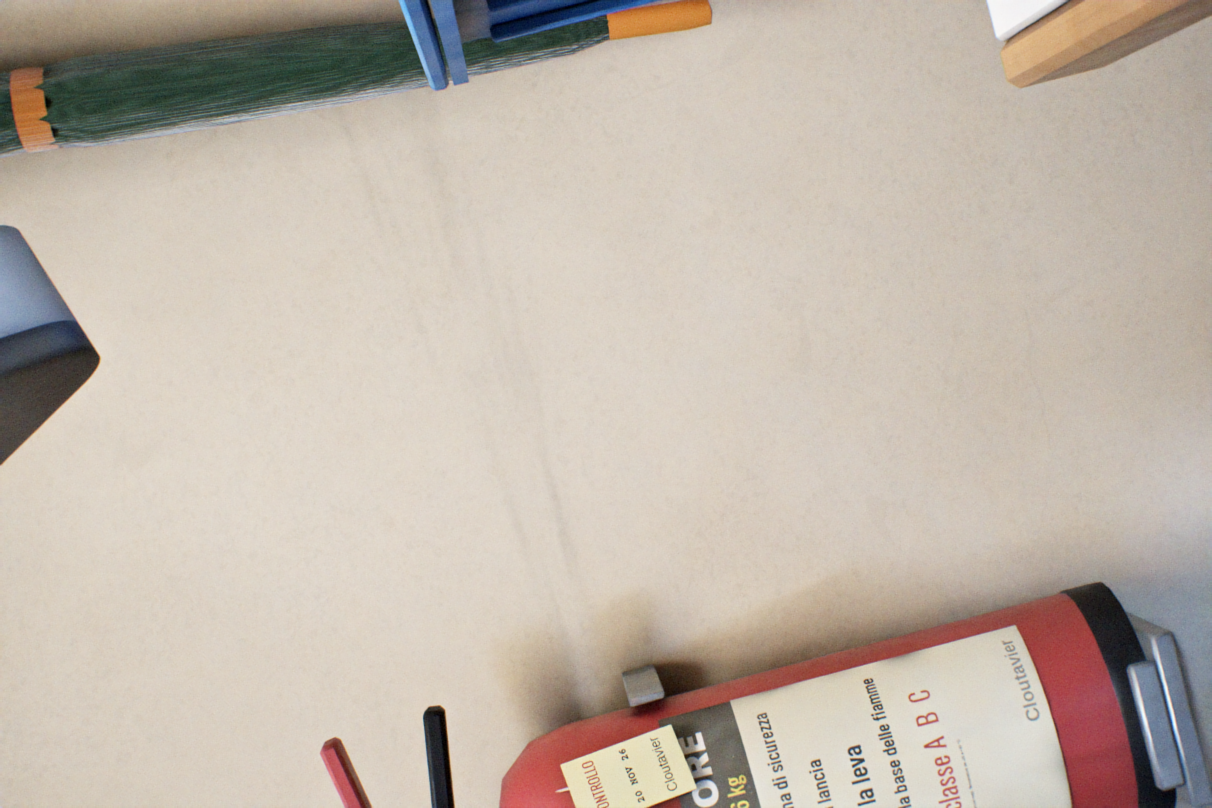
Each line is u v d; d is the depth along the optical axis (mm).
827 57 1521
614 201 1518
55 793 1513
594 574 1523
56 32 1501
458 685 1522
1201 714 1542
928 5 1523
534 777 1385
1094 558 1536
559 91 1514
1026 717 1364
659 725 1392
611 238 1518
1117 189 1531
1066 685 1370
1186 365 1535
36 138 1432
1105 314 1532
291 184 1509
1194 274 1534
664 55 1517
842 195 1524
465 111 1512
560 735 1410
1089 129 1529
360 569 1517
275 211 1509
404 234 1513
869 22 1521
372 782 1521
